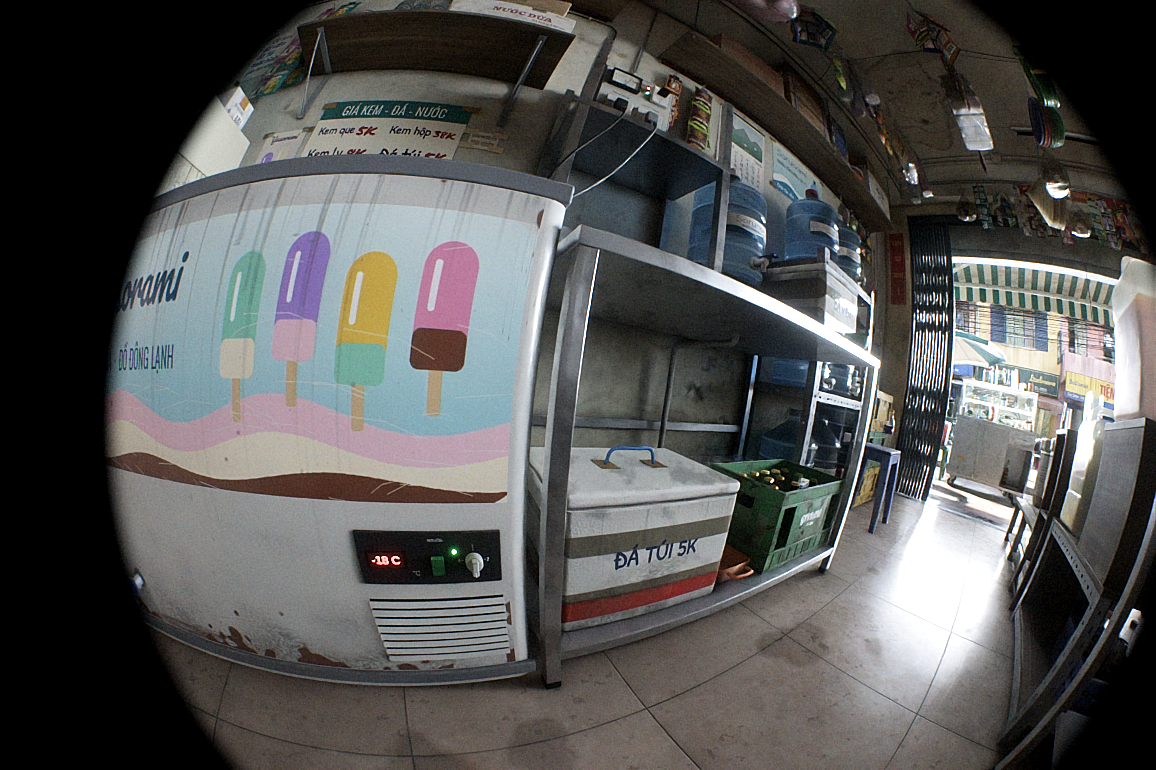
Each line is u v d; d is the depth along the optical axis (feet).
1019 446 7.095
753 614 2.729
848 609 2.724
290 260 0.653
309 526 0.871
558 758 1.141
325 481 0.908
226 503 0.586
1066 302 4.343
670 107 2.347
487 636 1.402
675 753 1.267
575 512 1.713
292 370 0.766
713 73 3.040
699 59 2.773
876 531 4.842
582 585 1.824
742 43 3.069
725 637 2.399
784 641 2.325
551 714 1.456
